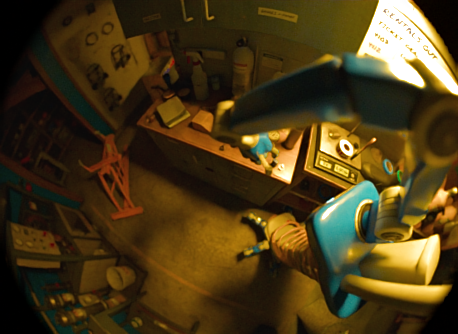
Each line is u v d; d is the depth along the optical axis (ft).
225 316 3.459
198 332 3.115
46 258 0.975
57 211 2.648
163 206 4.914
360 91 0.293
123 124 6.167
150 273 3.958
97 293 2.254
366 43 0.944
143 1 0.762
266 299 3.712
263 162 1.301
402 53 0.624
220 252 4.375
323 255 0.985
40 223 1.814
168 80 2.570
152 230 4.571
